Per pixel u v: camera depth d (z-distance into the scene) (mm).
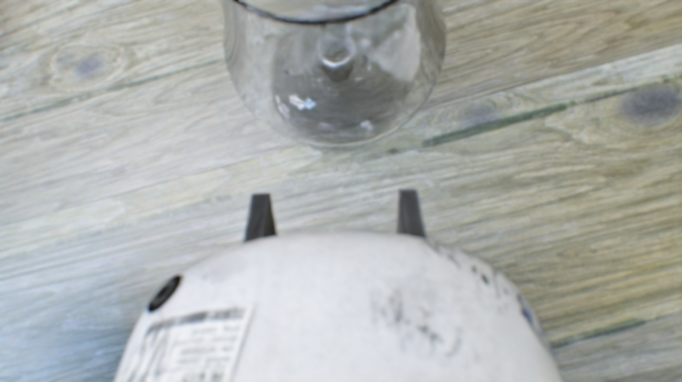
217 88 264
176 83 265
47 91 266
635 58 261
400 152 260
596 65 261
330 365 64
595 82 261
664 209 255
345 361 65
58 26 269
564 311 253
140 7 268
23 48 268
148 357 74
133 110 264
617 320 252
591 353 251
